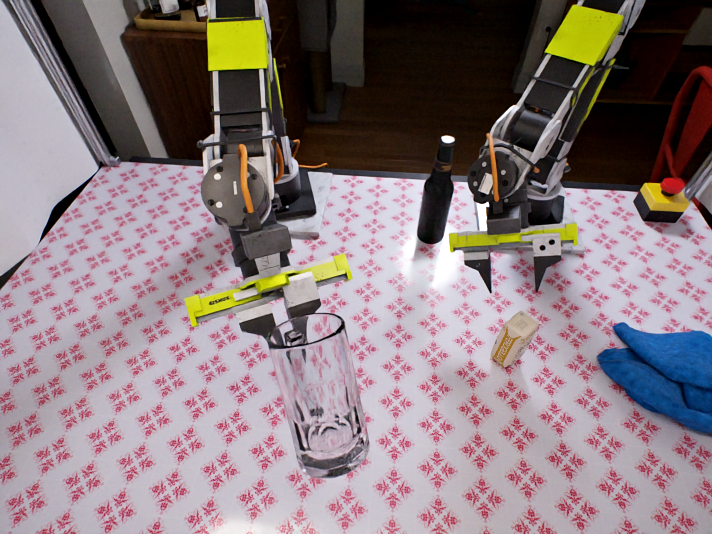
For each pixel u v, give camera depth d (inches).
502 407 25.98
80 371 27.56
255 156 19.11
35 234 34.86
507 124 24.08
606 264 33.59
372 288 32.00
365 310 30.68
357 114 108.11
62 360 28.08
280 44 67.34
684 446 24.55
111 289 31.93
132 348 28.65
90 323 29.96
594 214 37.41
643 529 21.88
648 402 24.96
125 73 53.82
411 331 29.52
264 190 16.48
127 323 29.96
